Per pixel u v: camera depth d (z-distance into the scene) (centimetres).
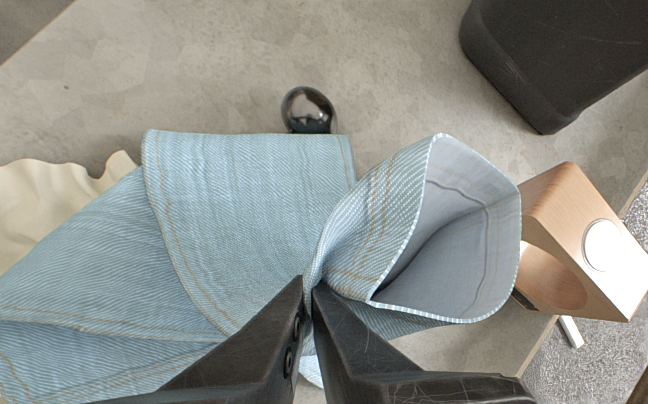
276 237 21.1
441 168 11.9
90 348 19.0
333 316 9.1
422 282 17.6
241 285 16.9
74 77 20.1
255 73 23.6
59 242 16.8
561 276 30.3
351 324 9.0
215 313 15.1
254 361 7.0
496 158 31.7
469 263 16.1
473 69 30.0
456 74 29.4
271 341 7.7
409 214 9.7
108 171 20.1
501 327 33.8
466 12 27.6
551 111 30.0
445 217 16.1
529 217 19.7
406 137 28.2
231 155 20.2
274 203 21.1
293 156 21.2
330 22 25.2
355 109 26.4
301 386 26.8
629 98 37.6
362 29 26.1
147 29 21.2
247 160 20.5
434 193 13.1
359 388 6.5
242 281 17.3
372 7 26.2
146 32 21.2
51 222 19.3
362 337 8.5
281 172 21.0
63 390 17.7
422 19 27.8
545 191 19.9
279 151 21.1
